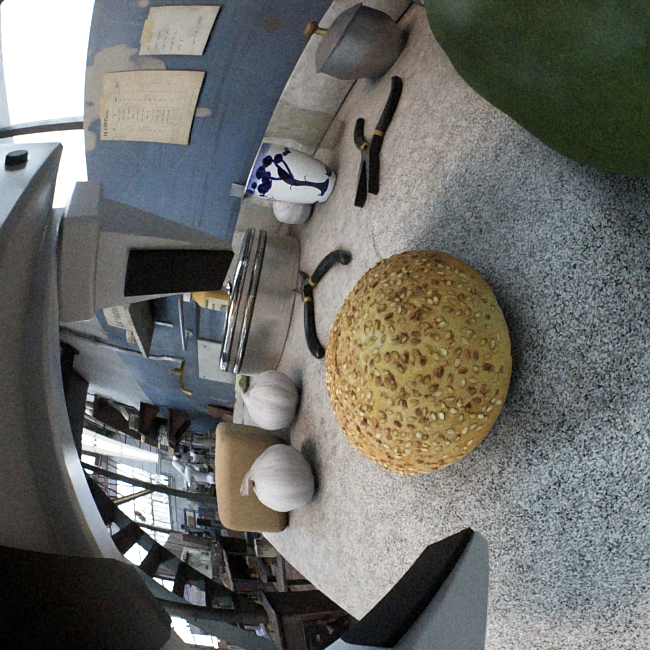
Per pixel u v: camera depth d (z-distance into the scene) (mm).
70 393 1405
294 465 177
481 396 63
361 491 132
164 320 909
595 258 53
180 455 2936
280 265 324
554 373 62
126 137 324
